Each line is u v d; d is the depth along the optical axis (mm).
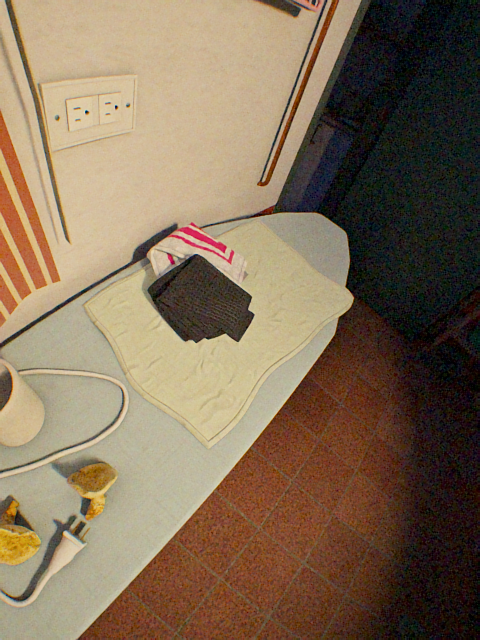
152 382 390
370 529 1128
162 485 321
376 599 949
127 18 211
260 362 452
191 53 295
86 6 178
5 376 292
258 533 1033
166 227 541
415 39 932
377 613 914
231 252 526
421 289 1623
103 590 238
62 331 394
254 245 610
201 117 397
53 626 204
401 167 1308
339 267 650
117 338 411
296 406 1405
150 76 283
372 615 908
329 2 373
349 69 1680
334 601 923
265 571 951
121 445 334
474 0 690
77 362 376
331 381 1540
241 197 690
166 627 764
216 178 552
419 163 1240
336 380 1552
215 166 520
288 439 1297
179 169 451
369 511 1177
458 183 1170
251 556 975
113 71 246
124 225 445
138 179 398
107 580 245
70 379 361
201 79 339
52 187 268
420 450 1427
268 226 666
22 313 380
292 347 484
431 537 1152
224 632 793
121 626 731
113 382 376
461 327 1457
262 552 992
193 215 585
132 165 369
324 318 542
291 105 548
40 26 166
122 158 346
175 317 446
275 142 617
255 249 603
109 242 443
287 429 1324
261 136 558
